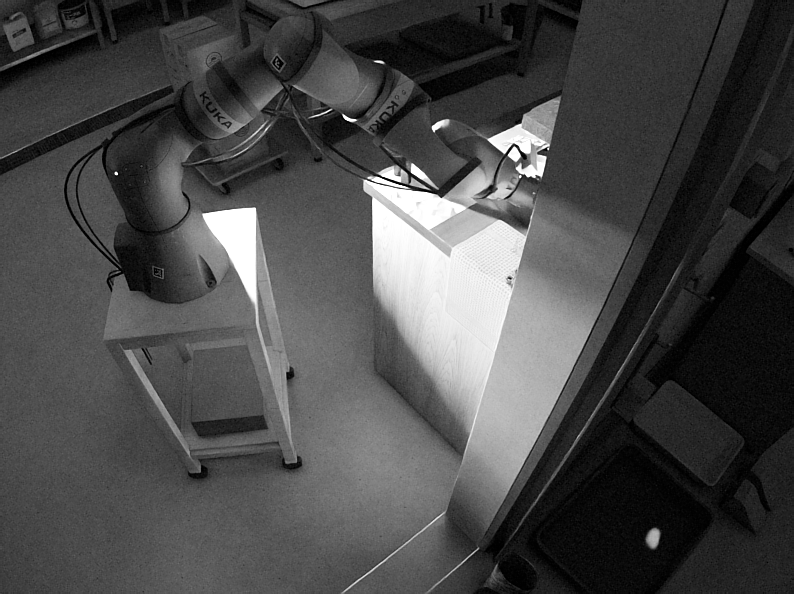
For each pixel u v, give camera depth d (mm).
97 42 4332
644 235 705
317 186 3035
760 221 1841
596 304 840
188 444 1801
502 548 1655
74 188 3004
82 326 2366
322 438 2076
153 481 1921
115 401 2130
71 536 1751
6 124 3489
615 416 2114
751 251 1651
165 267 1294
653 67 575
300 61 948
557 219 817
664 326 1538
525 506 1535
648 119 615
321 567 1758
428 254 1534
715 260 1506
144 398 1484
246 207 2910
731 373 1950
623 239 737
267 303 1860
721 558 1765
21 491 1839
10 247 2681
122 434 2036
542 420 1120
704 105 550
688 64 540
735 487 1884
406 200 1546
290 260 2668
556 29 4599
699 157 614
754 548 1781
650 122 615
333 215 2884
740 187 1073
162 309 1340
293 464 1959
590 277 822
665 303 747
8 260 2618
